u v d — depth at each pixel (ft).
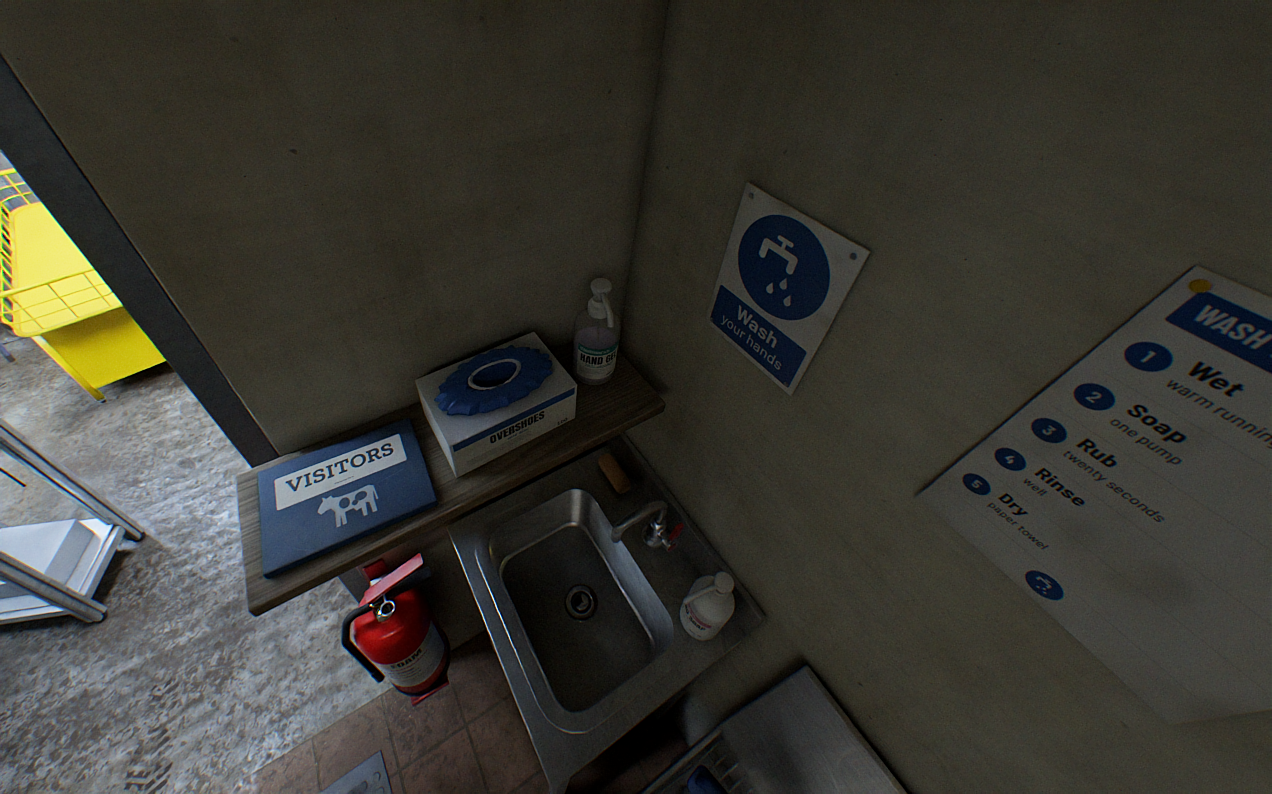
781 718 2.792
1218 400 0.985
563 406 2.359
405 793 4.386
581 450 2.405
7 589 4.889
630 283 2.826
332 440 2.360
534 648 3.198
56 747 4.551
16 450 4.539
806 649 2.496
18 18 1.109
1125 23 0.935
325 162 1.624
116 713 4.742
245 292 1.751
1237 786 1.164
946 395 1.460
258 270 1.727
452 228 2.028
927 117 1.269
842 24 1.375
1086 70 0.999
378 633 3.008
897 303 1.498
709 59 1.816
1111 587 1.245
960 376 1.408
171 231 1.518
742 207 1.889
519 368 2.294
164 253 1.545
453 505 2.136
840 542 2.040
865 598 2.020
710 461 2.704
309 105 1.501
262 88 1.416
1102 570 1.251
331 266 1.858
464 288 2.257
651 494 3.402
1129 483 1.149
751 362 2.154
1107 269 1.068
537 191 2.134
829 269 1.647
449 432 2.101
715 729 3.596
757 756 3.233
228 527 6.087
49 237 7.508
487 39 1.648
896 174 1.380
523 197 2.115
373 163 1.705
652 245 2.515
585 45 1.838
